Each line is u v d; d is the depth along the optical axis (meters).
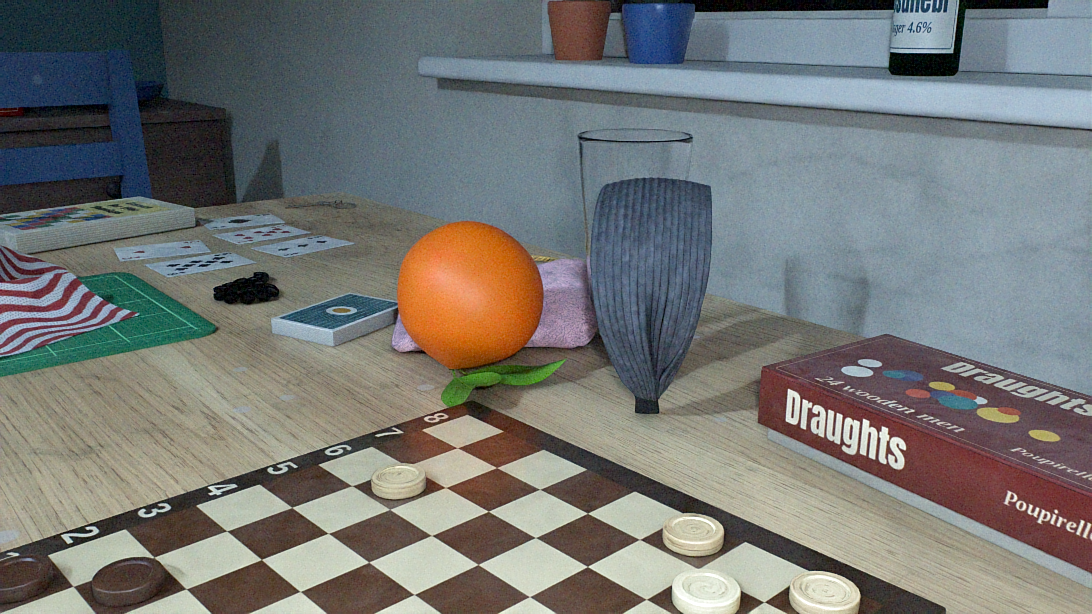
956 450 0.448
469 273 0.596
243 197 2.062
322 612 0.378
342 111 1.649
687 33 1.107
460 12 1.344
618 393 0.624
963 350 0.841
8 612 0.377
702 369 0.668
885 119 0.860
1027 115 0.720
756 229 0.995
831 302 0.939
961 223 0.822
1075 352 0.767
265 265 0.952
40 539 0.431
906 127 0.846
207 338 0.731
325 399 0.613
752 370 0.666
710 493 0.491
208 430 0.566
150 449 0.541
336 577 0.402
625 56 1.310
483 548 0.424
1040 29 0.888
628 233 0.532
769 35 1.121
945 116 0.773
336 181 1.712
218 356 0.692
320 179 1.760
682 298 0.524
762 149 0.971
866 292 0.906
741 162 0.995
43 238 1.001
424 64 1.344
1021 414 0.478
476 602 0.385
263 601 0.385
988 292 0.814
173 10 2.192
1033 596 0.404
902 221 0.865
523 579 0.401
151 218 1.086
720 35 1.177
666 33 1.090
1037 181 0.767
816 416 0.517
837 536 0.450
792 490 0.495
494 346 0.609
